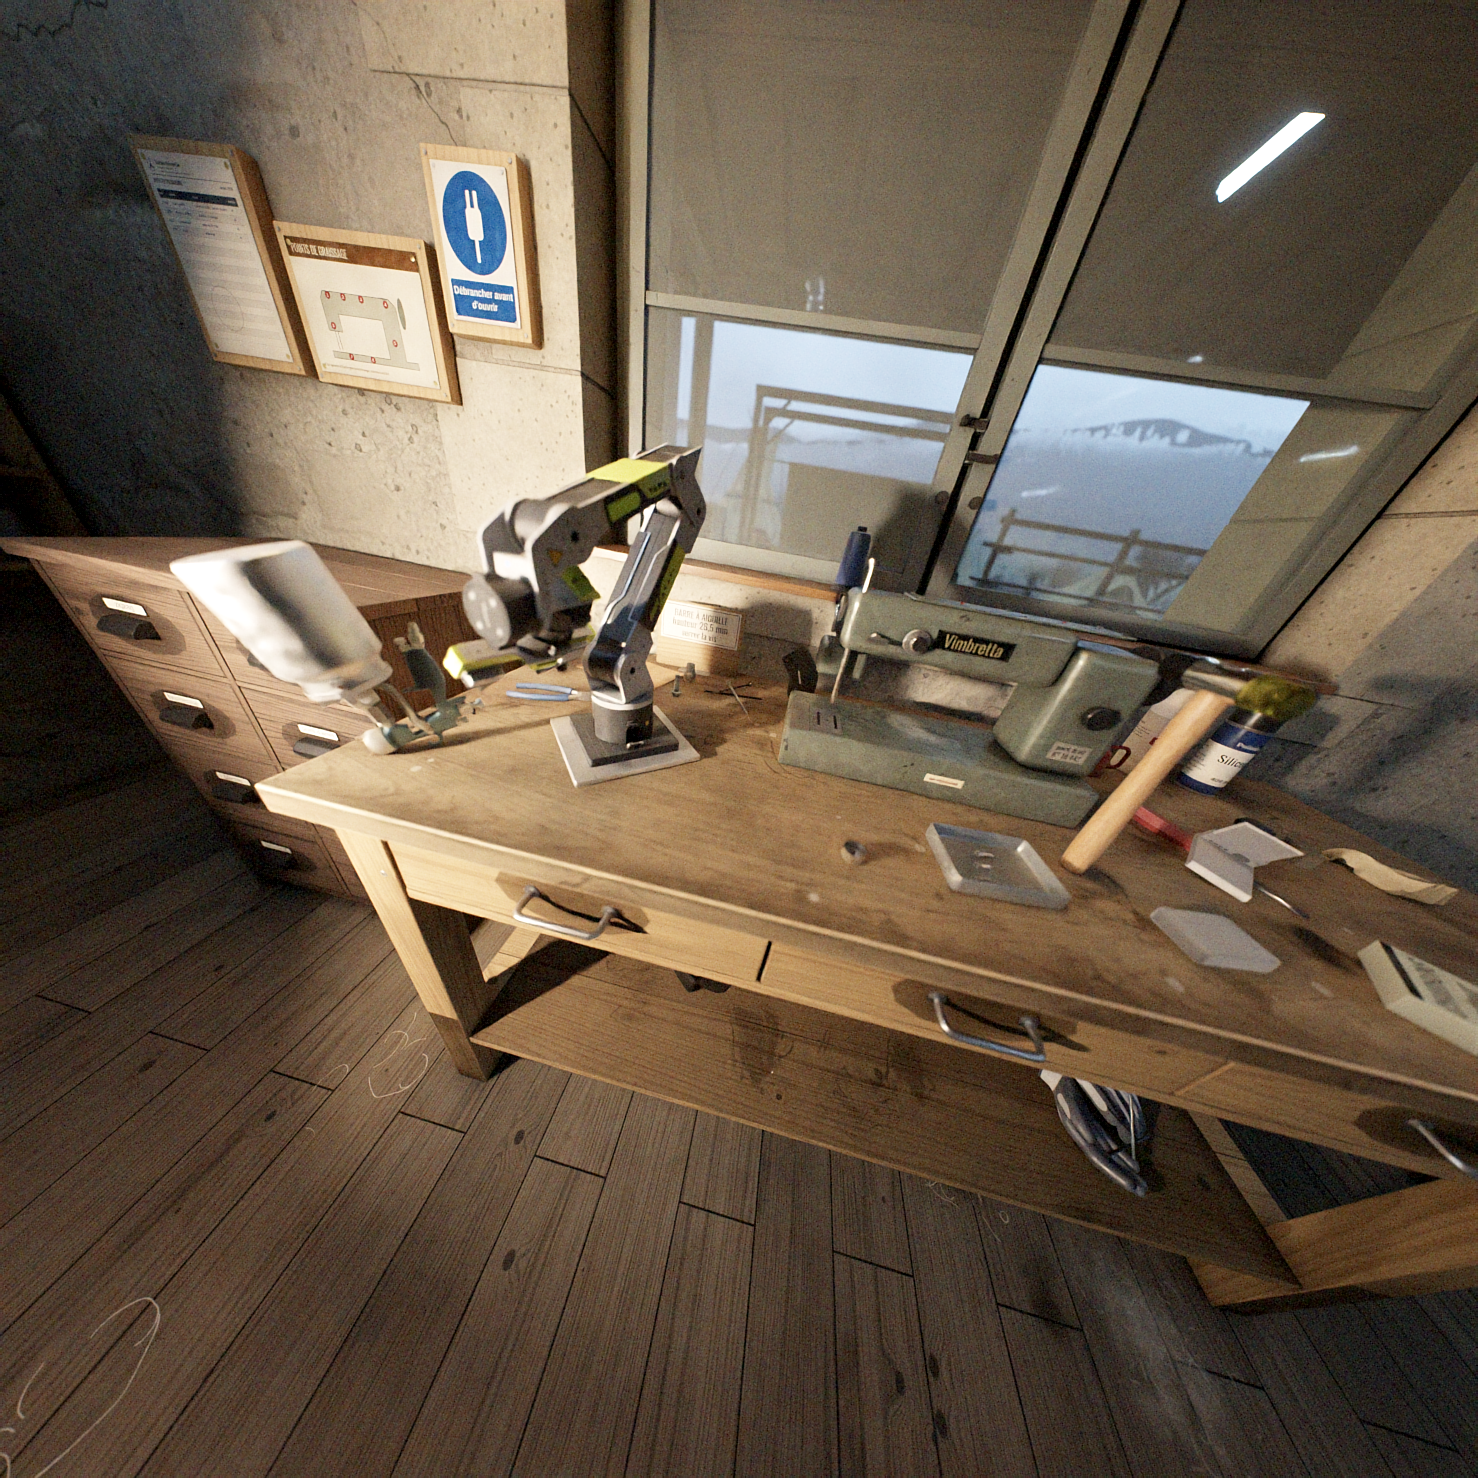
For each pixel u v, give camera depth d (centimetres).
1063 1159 74.3
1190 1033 35.9
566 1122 83.0
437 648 83.4
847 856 46.5
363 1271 64.1
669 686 85.8
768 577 96.8
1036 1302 71.8
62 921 101.0
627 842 44.1
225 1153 72.4
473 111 66.0
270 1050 85.7
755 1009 89.0
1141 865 55.3
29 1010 85.3
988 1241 77.5
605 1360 60.7
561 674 82.4
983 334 77.9
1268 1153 97.5
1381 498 78.7
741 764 62.3
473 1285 64.5
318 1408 54.4
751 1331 64.8
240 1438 52.0
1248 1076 42.3
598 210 75.5
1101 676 51.9
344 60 66.0
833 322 80.8
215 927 105.3
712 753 63.8
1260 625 92.1
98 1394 53.0
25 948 94.8
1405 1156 44.1
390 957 105.5
